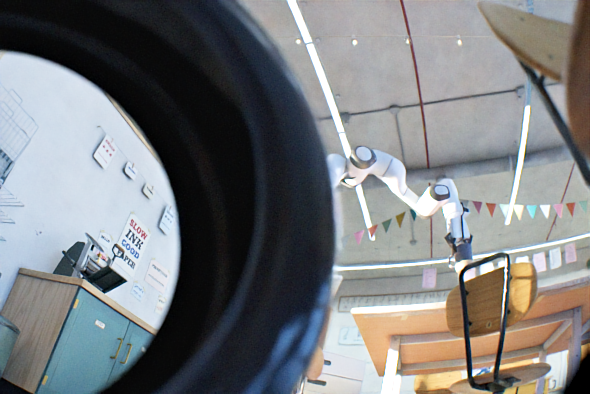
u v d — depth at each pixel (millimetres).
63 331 1880
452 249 1432
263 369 265
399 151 4814
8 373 1810
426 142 4422
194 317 506
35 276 2229
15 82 2520
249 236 535
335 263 341
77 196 2842
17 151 2352
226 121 584
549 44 471
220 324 498
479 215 5180
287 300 303
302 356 283
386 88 4213
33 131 2600
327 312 314
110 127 3212
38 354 1828
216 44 442
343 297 7488
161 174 3671
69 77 2917
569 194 4170
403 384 5598
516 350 1479
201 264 549
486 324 977
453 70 3724
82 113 2985
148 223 3437
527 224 4953
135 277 3209
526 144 3957
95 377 1980
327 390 2220
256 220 526
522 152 3671
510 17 527
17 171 2456
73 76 2951
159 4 575
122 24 630
